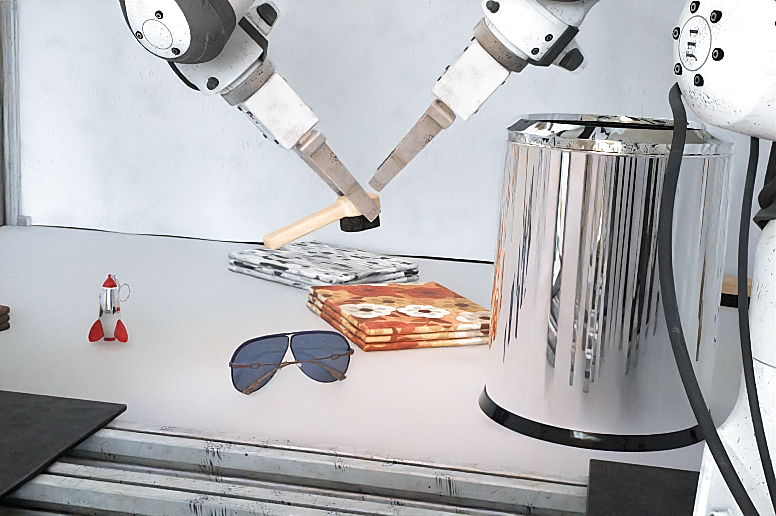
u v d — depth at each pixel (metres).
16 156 2.070
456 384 1.243
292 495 0.823
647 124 1.204
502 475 0.887
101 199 2.081
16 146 2.074
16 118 2.064
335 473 0.890
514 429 1.098
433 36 1.903
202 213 2.040
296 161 1.997
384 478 0.882
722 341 1.485
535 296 1.069
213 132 2.005
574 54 1.124
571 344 1.054
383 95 1.926
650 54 1.838
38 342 1.334
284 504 0.816
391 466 0.888
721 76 0.619
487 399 1.152
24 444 0.884
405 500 0.883
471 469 0.892
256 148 2.007
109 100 2.038
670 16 1.816
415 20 1.899
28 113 2.070
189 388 1.187
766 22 0.599
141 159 2.042
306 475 0.896
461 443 1.060
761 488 0.669
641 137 1.010
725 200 1.065
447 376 1.271
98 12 2.019
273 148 2.007
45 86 2.060
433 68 1.913
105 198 2.076
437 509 0.878
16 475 0.823
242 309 1.537
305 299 1.612
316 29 1.939
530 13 1.059
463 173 1.940
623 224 1.021
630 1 1.832
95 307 1.512
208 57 1.005
